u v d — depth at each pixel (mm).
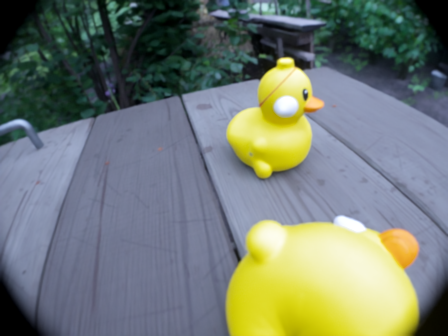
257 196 175
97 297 125
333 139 224
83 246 155
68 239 161
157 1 1700
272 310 66
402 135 218
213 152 228
